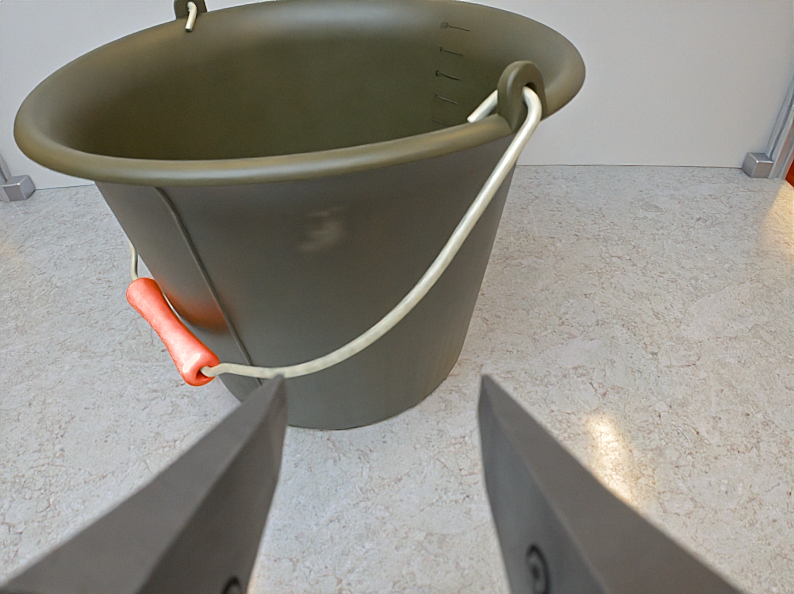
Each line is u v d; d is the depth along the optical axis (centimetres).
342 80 42.1
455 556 28.9
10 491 31.8
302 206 20.0
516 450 7.6
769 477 31.1
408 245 23.6
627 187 60.5
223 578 7.1
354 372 30.0
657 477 31.9
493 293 46.4
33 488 32.1
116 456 34.3
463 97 37.6
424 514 31.0
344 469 33.5
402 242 23.2
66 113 25.8
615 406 36.5
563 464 7.2
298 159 16.5
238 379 32.6
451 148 17.5
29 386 39.2
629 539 5.7
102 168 17.0
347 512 31.2
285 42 39.8
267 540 29.8
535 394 37.7
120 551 5.4
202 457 7.3
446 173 21.5
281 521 30.8
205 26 36.9
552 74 24.9
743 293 45.3
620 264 49.1
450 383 38.8
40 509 31.0
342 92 42.7
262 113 42.2
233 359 30.3
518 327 43.1
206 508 6.5
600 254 50.4
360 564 28.7
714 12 51.0
